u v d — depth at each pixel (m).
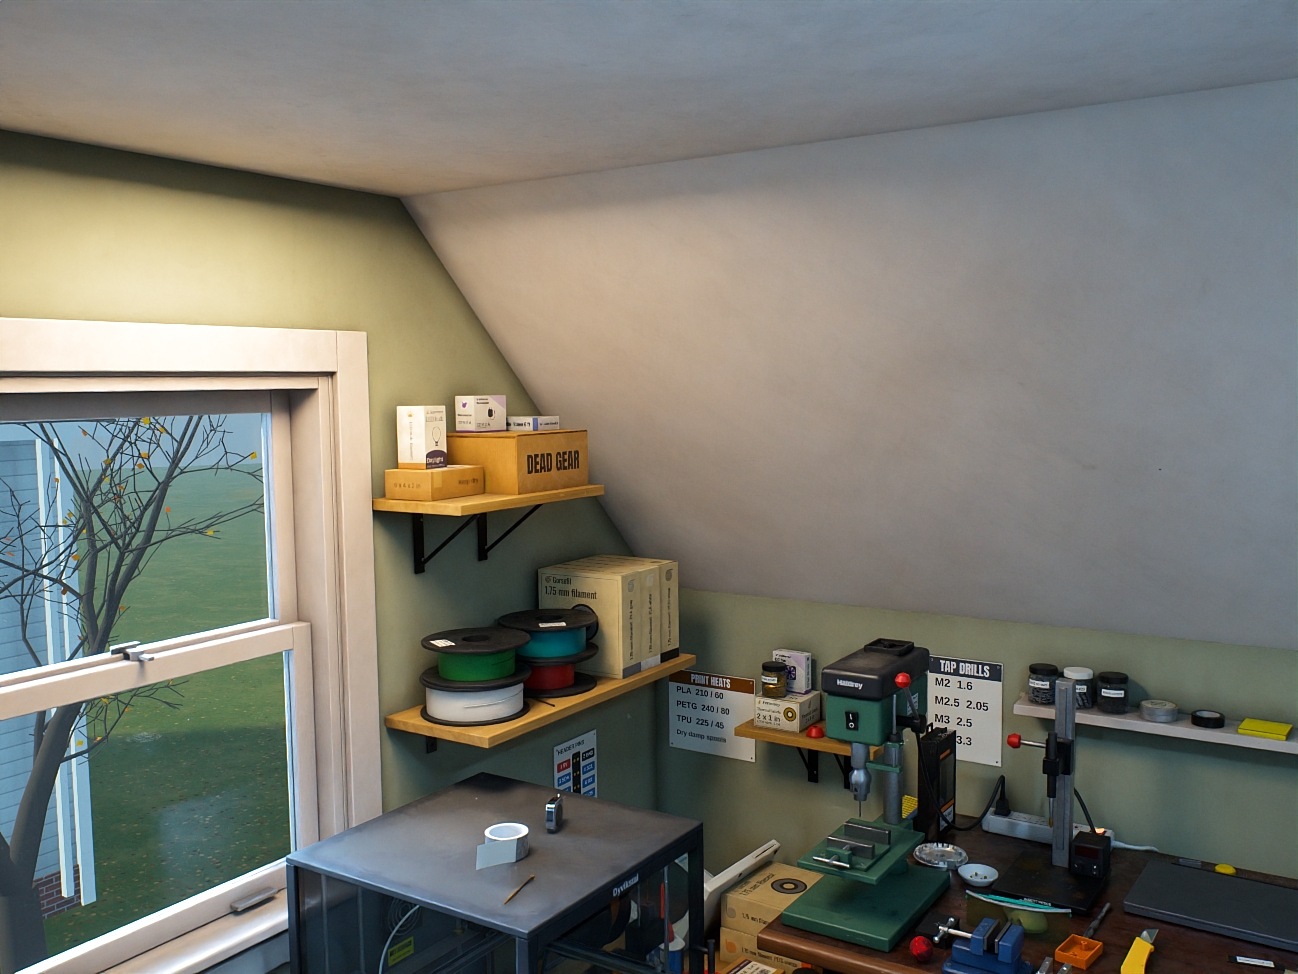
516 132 1.579
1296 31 1.159
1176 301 1.642
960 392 1.950
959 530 2.243
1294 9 1.089
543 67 1.256
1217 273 1.582
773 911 2.434
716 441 2.324
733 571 2.692
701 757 2.858
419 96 1.376
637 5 1.054
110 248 1.656
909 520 2.280
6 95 1.347
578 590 2.418
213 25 1.097
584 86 1.339
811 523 2.418
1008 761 2.441
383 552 2.121
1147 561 2.101
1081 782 2.362
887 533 2.342
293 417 2.024
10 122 1.483
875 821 2.104
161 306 1.726
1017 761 2.431
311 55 1.200
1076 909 1.971
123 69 1.244
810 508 2.378
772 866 2.642
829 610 2.638
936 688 2.511
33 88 1.318
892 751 1.927
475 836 1.873
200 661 1.852
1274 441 1.771
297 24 1.097
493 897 1.650
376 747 2.102
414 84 1.321
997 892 2.044
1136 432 1.866
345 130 1.554
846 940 1.890
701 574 2.760
